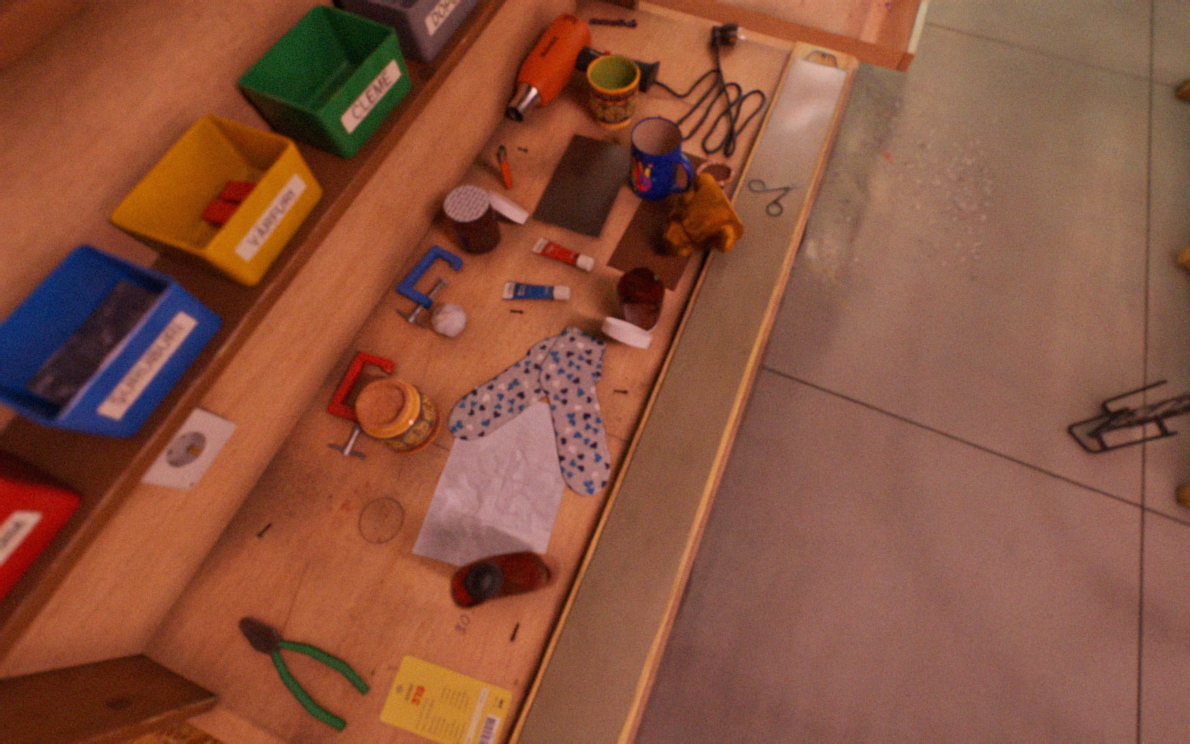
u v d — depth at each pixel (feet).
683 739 4.301
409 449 2.186
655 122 2.575
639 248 2.647
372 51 1.665
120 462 1.244
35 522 1.115
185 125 1.422
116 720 1.531
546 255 2.608
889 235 6.268
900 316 5.840
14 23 0.797
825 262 6.116
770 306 2.453
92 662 1.759
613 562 2.004
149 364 1.224
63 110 1.172
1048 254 6.169
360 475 2.199
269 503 2.153
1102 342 5.723
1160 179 6.615
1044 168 6.680
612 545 2.028
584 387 2.339
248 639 1.933
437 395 2.339
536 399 2.310
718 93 3.049
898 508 5.027
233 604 2.006
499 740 1.839
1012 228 6.313
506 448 2.243
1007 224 6.336
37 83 1.116
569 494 2.171
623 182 2.814
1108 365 5.616
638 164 2.556
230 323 1.389
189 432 1.626
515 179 2.820
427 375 2.376
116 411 1.191
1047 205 6.450
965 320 5.823
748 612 4.670
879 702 4.406
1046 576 4.794
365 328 2.468
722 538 4.915
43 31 0.830
